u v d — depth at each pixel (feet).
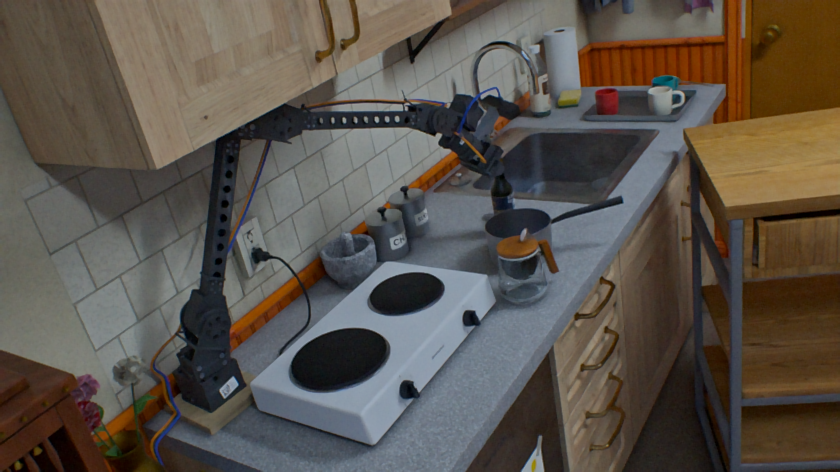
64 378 3.135
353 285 5.700
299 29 4.038
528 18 8.573
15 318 3.959
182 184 4.768
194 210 4.869
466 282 4.981
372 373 4.261
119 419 4.517
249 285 5.348
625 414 6.284
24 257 3.965
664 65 9.767
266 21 3.839
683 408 8.095
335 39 4.293
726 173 5.662
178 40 3.413
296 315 5.534
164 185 4.655
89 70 3.284
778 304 6.837
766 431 6.470
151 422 4.705
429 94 7.029
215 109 3.619
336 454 4.101
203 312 4.464
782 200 5.133
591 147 7.685
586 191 7.734
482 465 4.431
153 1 3.296
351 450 4.106
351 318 4.865
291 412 4.337
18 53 3.523
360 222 6.351
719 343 8.939
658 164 6.631
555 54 8.584
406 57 6.660
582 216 6.034
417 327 4.615
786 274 5.383
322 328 4.826
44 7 3.239
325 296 5.702
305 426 4.368
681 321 8.145
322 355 4.489
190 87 3.515
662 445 7.684
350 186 6.188
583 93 8.822
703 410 7.894
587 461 6.008
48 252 4.073
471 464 4.310
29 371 3.245
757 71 9.192
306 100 5.642
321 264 5.906
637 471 7.444
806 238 5.225
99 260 4.333
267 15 3.840
